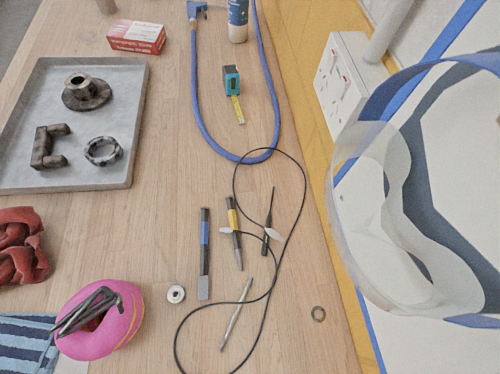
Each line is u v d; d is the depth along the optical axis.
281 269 0.440
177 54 0.706
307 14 0.471
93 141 0.519
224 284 0.423
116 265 0.427
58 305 0.394
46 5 0.784
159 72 0.666
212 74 0.674
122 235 0.453
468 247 0.174
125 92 0.620
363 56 0.267
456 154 0.178
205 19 0.780
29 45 0.688
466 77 0.166
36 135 0.515
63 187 0.466
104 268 0.424
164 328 0.387
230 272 0.433
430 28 0.210
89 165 0.515
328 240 0.461
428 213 0.206
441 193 0.193
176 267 0.431
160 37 0.693
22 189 0.459
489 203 0.158
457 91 0.173
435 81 0.189
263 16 0.824
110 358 0.366
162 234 0.458
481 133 0.159
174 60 0.693
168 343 0.378
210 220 0.476
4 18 2.208
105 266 0.426
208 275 0.419
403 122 0.226
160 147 0.550
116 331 0.318
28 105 0.580
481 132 0.159
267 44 0.752
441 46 0.180
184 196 0.497
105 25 0.752
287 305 0.413
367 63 0.269
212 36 0.756
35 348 0.358
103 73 0.648
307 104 0.510
